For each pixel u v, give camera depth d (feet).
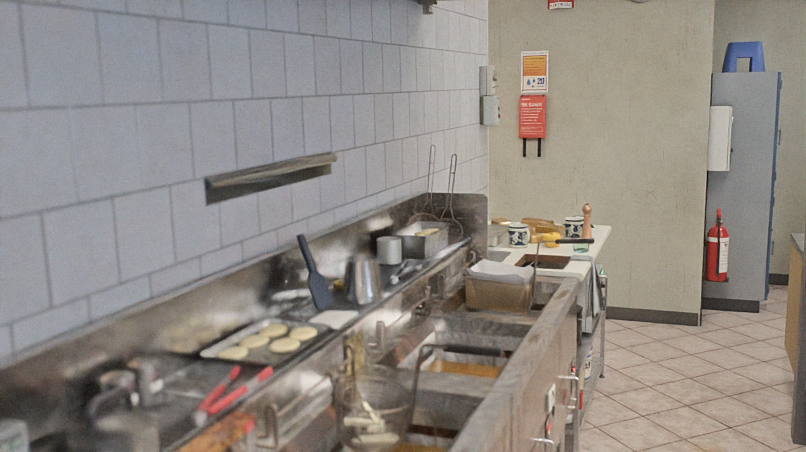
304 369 6.598
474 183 15.028
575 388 11.610
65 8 5.179
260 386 6.047
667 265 18.286
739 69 21.151
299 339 7.049
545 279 11.257
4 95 4.752
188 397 6.065
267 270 7.681
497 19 18.707
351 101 9.525
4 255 4.800
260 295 7.575
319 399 7.027
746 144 18.571
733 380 14.943
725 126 17.569
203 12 6.618
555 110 18.590
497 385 7.291
